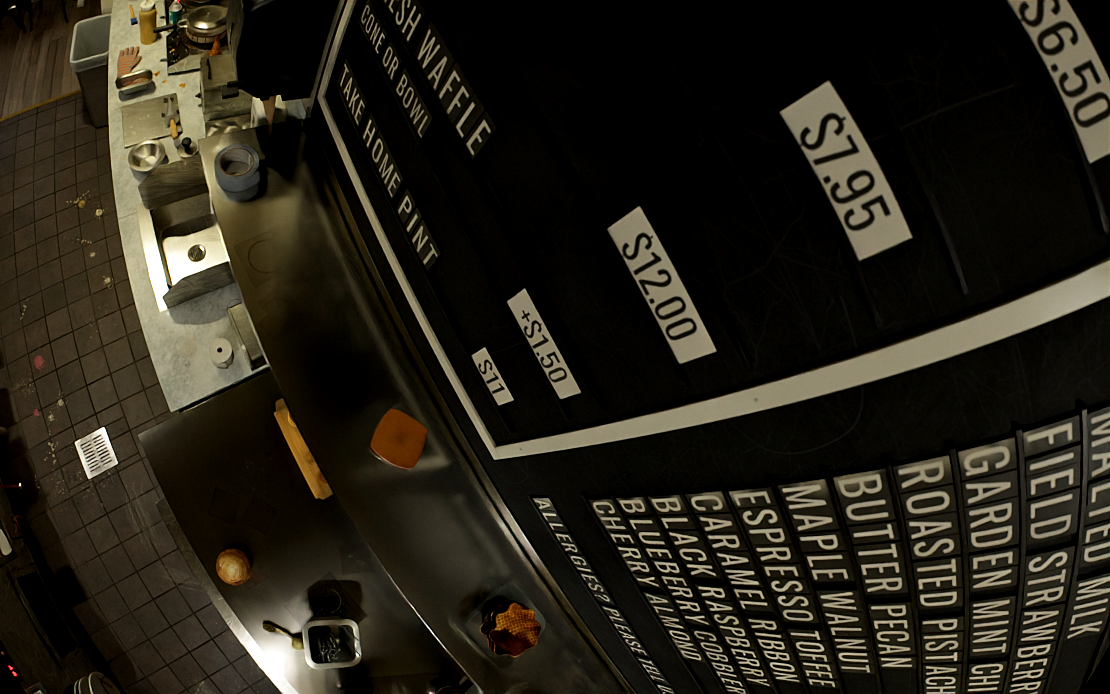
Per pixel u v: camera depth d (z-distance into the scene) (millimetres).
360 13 609
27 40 996
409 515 813
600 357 541
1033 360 201
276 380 740
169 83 1149
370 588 1186
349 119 764
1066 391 180
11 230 1047
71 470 1121
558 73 415
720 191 356
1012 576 229
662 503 557
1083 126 116
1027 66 135
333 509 1211
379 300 925
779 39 262
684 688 743
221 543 952
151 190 1023
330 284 862
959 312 242
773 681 527
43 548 884
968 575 267
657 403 505
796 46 256
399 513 802
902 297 275
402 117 635
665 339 455
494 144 521
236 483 1046
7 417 919
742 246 363
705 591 564
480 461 906
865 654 387
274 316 765
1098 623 133
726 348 414
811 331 344
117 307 1479
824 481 375
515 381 691
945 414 271
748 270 367
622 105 384
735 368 414
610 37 358
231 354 1100
